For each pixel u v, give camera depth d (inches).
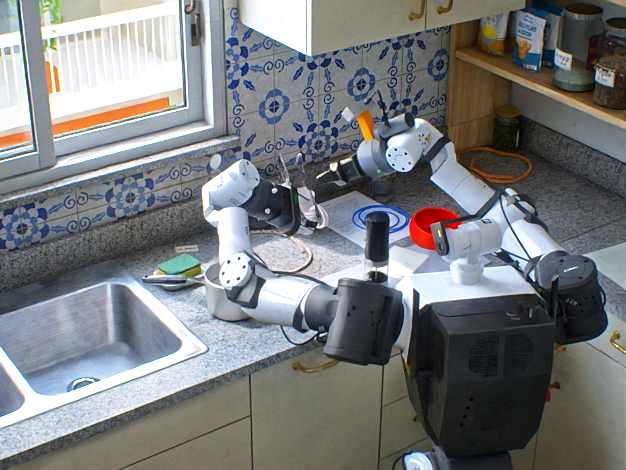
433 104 131.84
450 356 74.85
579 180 129.83
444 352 75.68
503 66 123.94
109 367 107.55
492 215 90.87
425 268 111.32
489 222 80.99
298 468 108.86
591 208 123.47
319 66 119.34
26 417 89.58
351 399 109.31
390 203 124.20
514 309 77.34
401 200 124.88
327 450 110.35
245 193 92.68
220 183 92.50
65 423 89.19
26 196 103.31
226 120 115.31
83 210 109.25
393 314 80.34
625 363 108.62
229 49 111.65
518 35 122.46
